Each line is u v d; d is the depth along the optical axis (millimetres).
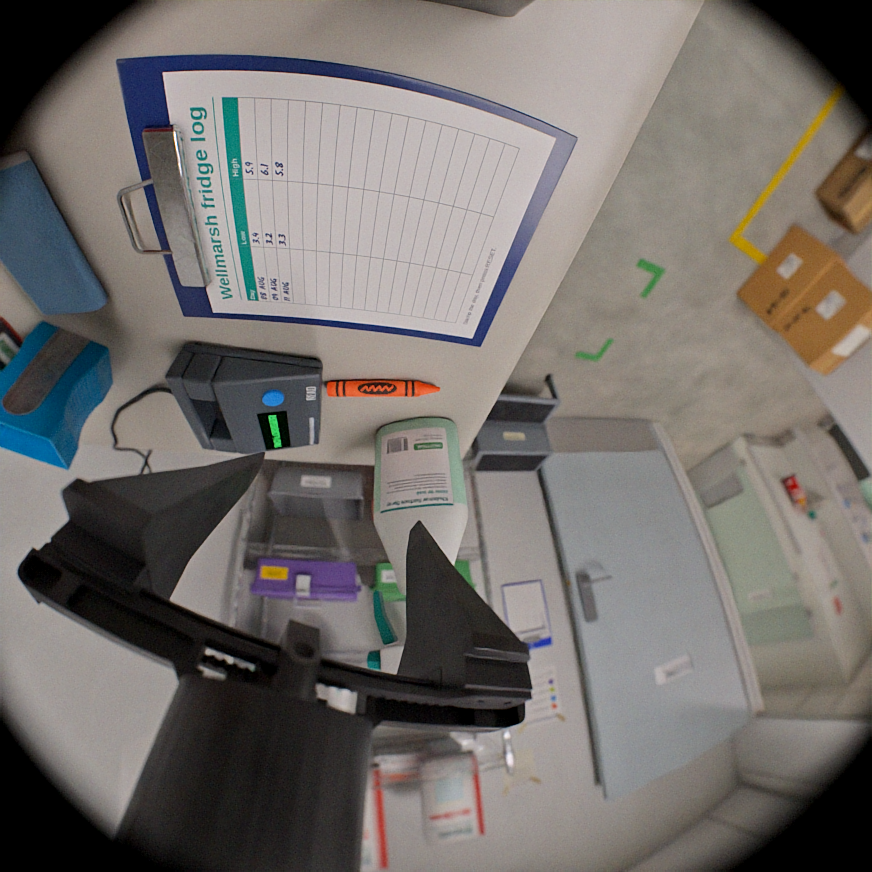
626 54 87
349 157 126
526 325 238
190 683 50
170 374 186
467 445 389
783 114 502
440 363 266
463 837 597
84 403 187
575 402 1821
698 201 813
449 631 101
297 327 218
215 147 107
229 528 889
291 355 240
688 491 1771
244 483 121
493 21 80
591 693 1061
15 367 131
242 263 164
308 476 1133
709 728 938
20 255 99
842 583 1705
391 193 145
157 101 81
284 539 1276
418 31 83
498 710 93
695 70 476
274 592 873
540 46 89
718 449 2732
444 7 75
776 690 1605
